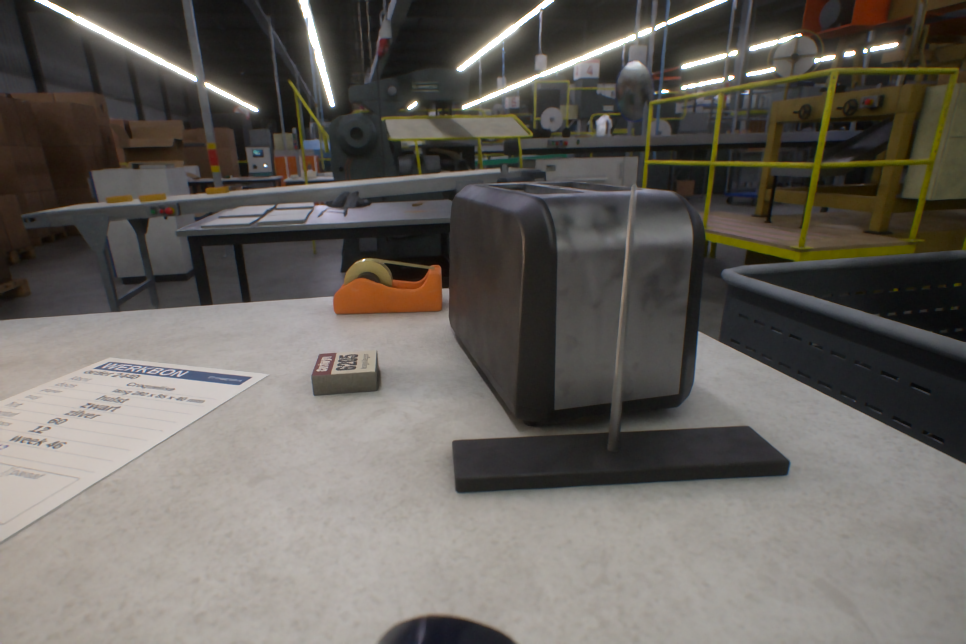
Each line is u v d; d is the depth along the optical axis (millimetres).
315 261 5695
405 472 371
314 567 287
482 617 253
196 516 331
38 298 4452
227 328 698
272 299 4211
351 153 4672
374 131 4634
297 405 475
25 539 315
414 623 189
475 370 541
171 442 419
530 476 344
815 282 1250
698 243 386
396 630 190
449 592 268
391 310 742
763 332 1079
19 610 265
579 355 390
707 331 3205
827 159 4265
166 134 9392
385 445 406
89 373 560
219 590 274
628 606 257
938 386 758
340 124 4565
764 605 256
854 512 318
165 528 321
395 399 482
